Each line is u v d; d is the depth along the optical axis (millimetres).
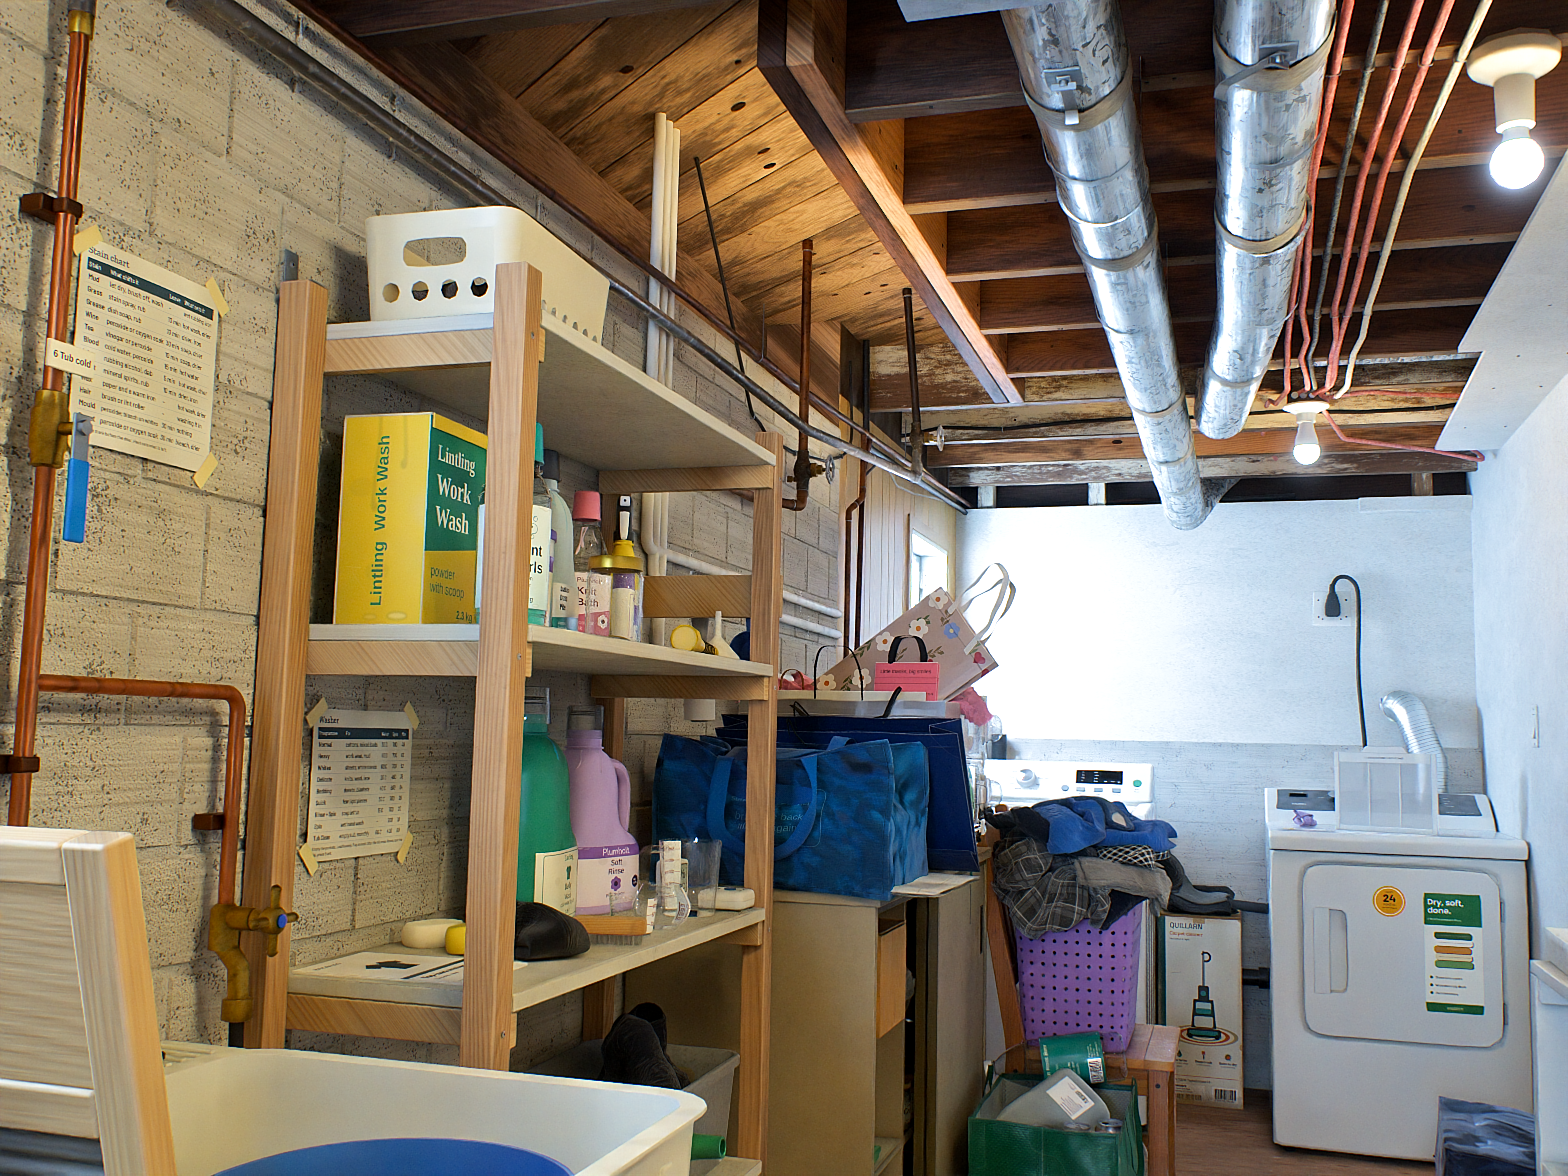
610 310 2483
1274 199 2129
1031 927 3340
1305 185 2177
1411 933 4125
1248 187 2092
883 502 4432
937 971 2883
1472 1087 4049
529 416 1525
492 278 1618
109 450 1375
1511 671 4332
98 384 1354
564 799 1948
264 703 1560
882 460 3415
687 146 2812
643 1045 2102
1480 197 2684
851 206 3107
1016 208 2948
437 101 1861
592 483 2403
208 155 1518
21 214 1277
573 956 1735
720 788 2436
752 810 2291
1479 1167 2696
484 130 2515
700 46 2402
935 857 2741
